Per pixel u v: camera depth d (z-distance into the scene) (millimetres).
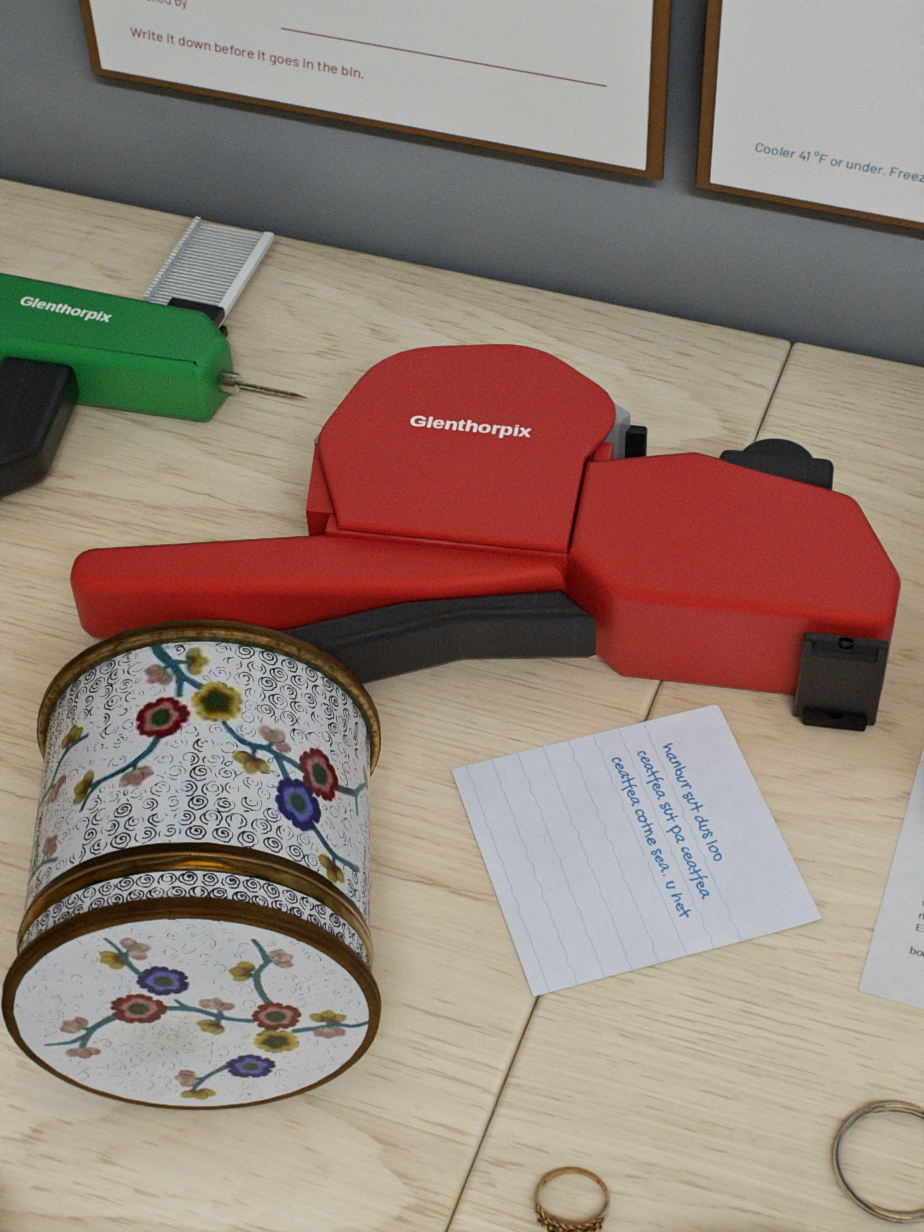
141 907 520
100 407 787
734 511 684
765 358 797
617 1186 573
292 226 857
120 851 536
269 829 545
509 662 699
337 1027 560
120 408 784
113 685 577
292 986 544
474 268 839
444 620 671
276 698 575
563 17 721
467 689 692
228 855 534
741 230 780
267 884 533
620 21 714
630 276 814
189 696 567
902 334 789
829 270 780
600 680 693
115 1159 583
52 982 540
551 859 645
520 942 625
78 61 833
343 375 798
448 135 775
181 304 796
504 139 766
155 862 531
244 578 680
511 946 625
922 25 676
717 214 779
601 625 683
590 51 727
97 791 554
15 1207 574
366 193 831
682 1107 588
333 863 555
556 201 801
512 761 671
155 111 838
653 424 774
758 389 785
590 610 685
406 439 712
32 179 889
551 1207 569
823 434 768
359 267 841
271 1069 575
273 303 827
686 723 679
